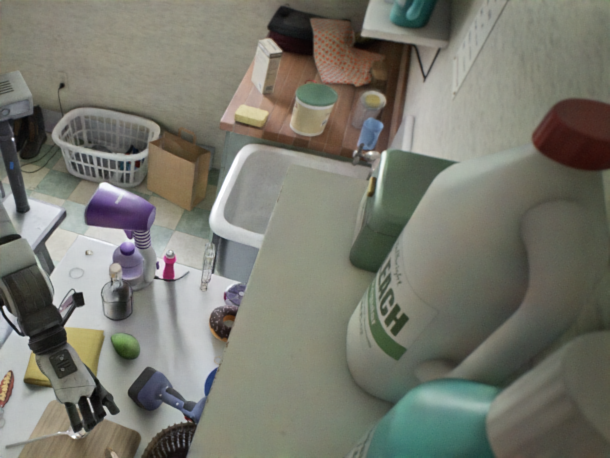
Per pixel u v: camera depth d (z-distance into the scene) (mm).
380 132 1720
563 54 632
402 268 379
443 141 1068
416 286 359
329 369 480
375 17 1423
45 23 2765
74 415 767
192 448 433
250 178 1814
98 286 1301
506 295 318
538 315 273
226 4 2319
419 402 271
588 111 279
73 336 1197
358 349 453
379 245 522
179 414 1073
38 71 3030
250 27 2354
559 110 280
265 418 450
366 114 1792
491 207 307
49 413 1075
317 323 515
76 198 2898
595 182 286
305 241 589
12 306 755
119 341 1131
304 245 585
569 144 273
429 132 1224
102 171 2878
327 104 1606
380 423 308
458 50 1187
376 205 505
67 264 1352
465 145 909
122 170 2830
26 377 1121
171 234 2700
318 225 606
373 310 427
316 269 561
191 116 2845
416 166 542
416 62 1766
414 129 1419
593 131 267
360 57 2049
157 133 2838
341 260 569
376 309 420
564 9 672
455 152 956
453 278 328
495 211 305
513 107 740
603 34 550
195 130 2906
